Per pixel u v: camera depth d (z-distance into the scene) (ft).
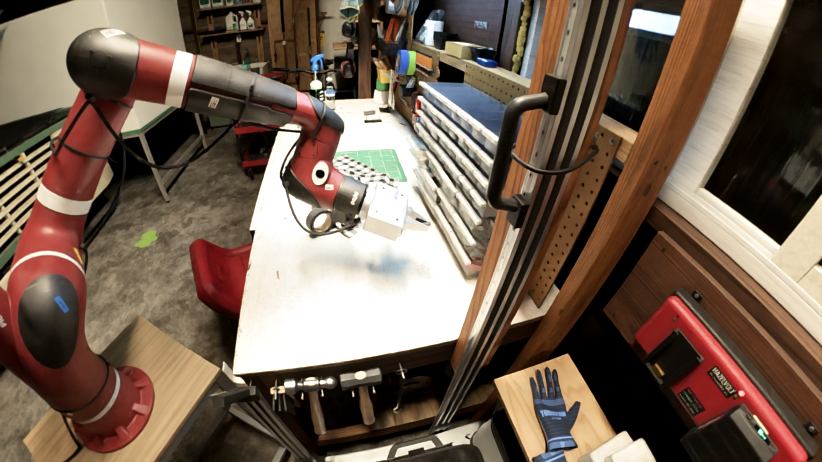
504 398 2.138
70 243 1.256
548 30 0.818
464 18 3.473
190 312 5.070
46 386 0.911
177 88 1.134
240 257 4.480
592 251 1.680
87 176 1.284
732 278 1.108
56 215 1.181
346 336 1.973
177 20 7.526
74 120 0.951
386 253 2.646
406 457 2.579
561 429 1.825
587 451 1.774
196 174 9.246
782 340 0.848
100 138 1.285
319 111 1.703
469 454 2.488
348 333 1.993
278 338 1.897
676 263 1.389
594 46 0.736
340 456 2.836
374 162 3.976
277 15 11.451
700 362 1.071
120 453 1.273
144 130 6.478
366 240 2.761
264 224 2.830
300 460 2.505
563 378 2.269
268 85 1.453
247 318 1.986
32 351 0.842
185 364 1.879
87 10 4.064
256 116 1.489
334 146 1.901
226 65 1.290
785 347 0.832
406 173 3.810
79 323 1.094
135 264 5.798
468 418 4.128
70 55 0.777
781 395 0.790
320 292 2.249
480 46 3.090
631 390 2.036
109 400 1.290
